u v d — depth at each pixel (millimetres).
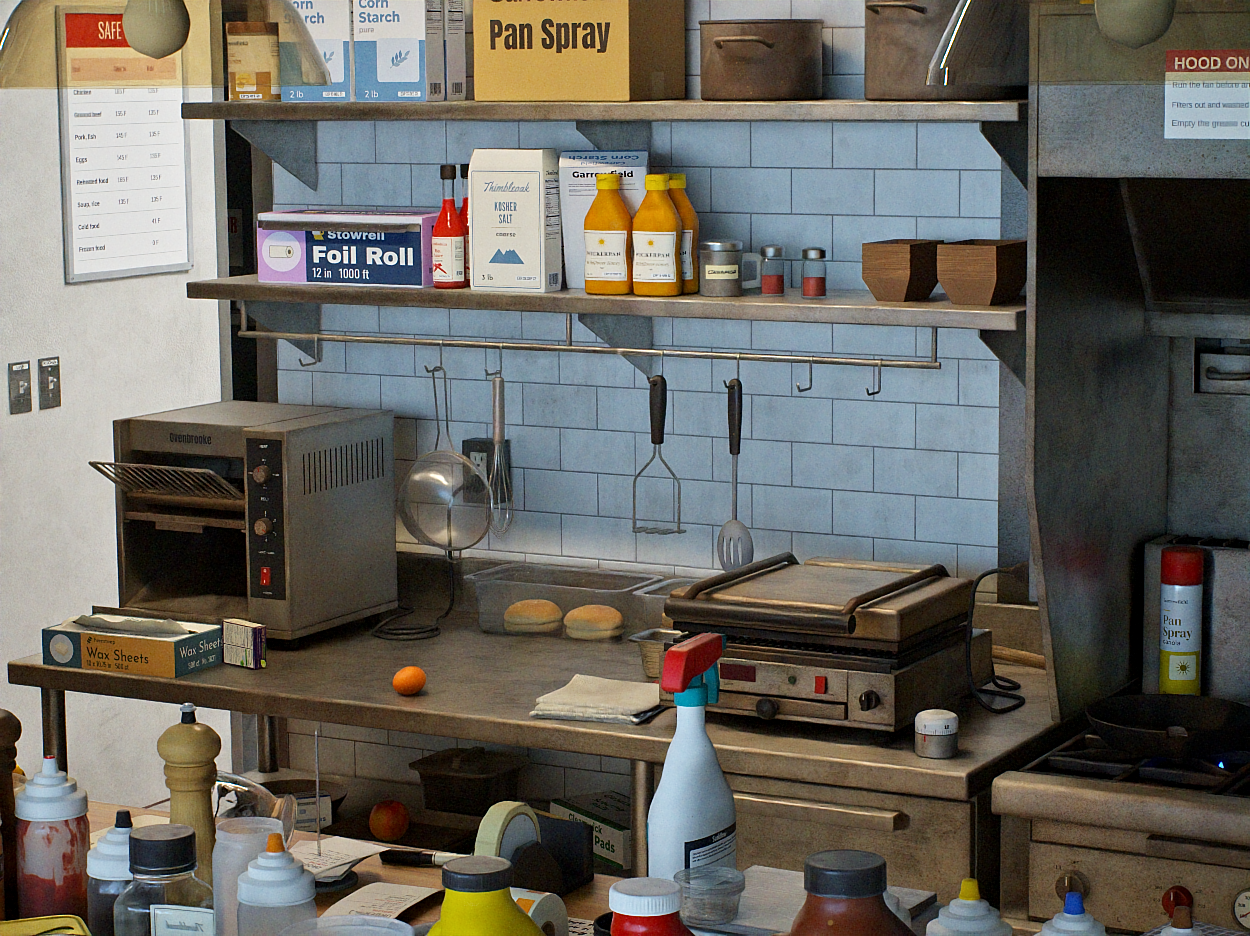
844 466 4981
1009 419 4825
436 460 5382
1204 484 4655
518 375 5273
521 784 5384
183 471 5228
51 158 6506
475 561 5266
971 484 4872
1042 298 4140
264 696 4643
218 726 7182
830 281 4949
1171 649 4493
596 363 5191
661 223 4781
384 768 5530
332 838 3080
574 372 5216
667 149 5067
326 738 5587
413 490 4972
